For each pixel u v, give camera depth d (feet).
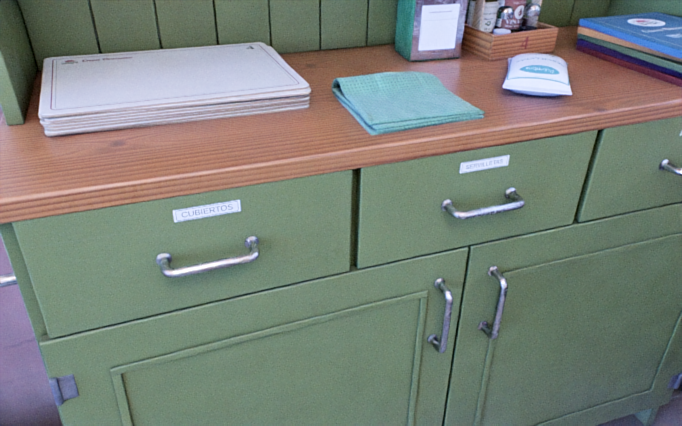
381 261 2.736
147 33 3.251
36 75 3.105
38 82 3.009
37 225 2.059
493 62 3.464
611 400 4.171
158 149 2.335
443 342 2.998
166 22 3.257
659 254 3.499
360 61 3.466
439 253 2.855
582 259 3.246
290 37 3.544
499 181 2.750
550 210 2.976
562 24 4.219
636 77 3.212
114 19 3.161
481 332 3.278
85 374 2.447
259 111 2.688
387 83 2.893
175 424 2.774
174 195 2.178
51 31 3.089
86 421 2.572
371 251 2.682
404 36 3.483
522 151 2.706
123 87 2.653
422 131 2.537
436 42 3.428
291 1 3.441
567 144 2.786
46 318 2.253
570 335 3.602
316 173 2.353
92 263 2.205
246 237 2.393
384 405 3.289
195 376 2.671
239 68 2.946
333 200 2.458
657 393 4.342
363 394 3.175
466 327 3.209
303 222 2.459
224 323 2.579
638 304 3.689
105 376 2.489
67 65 2.916
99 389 2.511
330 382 3.030
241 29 3.417
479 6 3.502
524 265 3.121
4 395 4.153
